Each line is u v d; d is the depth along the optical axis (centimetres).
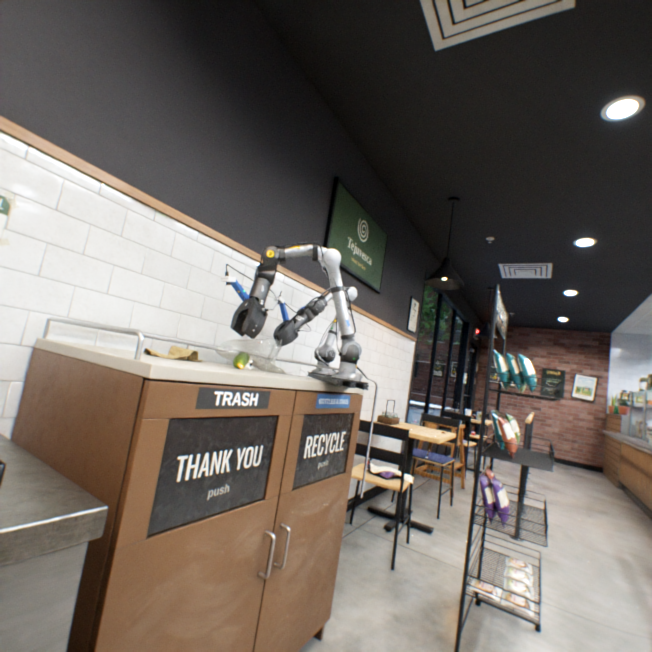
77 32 107.2
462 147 244.1
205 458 85.4
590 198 277.0
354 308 273.1
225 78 156.2
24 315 101.4
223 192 160.1
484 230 362.1
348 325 132.1
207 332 158.3
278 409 107.3
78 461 78.9
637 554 290.0
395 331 351.6
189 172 144.5
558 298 545.0
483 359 827.3
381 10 161.2
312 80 207.9
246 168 170.9
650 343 677.8
